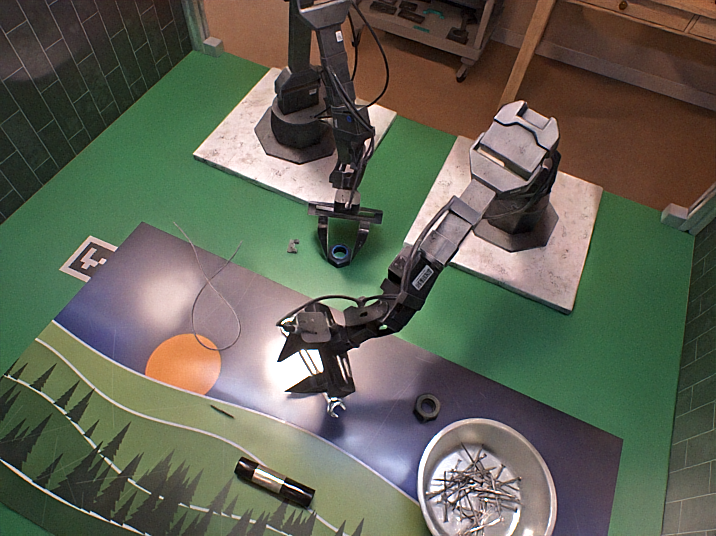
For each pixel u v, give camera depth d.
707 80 2.589
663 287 1.064
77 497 0.781
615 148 2.476
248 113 1.242
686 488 0.795
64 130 1.098
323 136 1.201
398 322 0.726
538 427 0.885
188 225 1.073
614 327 1.005
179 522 0.772
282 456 0.832
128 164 1.153
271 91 1.291
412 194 1.159
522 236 1.079
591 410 0.911
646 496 0.838
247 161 1.157
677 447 0.865
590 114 2.601
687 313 1.028
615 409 0.915
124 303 0.963
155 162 1.162
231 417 0.861
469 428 0.803
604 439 0.881
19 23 0.913
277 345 0.936
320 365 0.921
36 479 0.791
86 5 1.025
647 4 1.936
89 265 1.006
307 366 0.911
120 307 0.958
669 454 0.877
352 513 0.793
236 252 1.044
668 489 0.840
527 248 1.067
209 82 1.321
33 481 0.789
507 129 0.725
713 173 2.426
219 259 1.029
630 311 1.028
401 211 1.130
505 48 2.862
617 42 2.632
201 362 0.910
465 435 0.823
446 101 2.585
